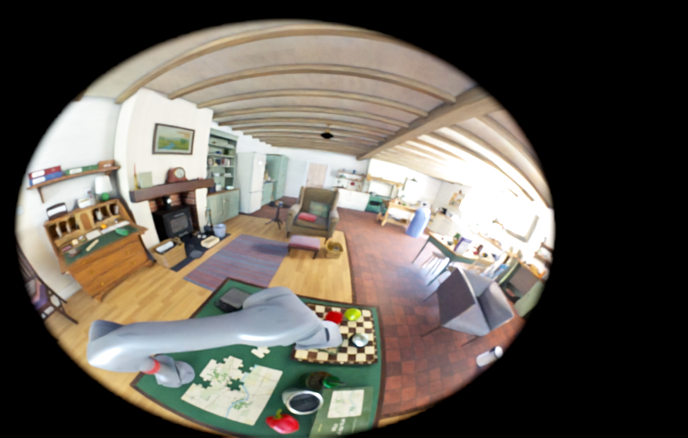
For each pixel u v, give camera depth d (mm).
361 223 4018
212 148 2431
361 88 727
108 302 749
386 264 2087
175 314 953
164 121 1000
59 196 423
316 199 2841
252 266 1820
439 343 618
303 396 140
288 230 2579
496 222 1714
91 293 624
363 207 5593
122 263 1054
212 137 2269
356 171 5376
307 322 117
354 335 422
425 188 4825
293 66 509
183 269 1558
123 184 1035
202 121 1502
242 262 1873
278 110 1523
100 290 738
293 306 137
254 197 3658
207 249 2047
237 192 3291
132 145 847
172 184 1453
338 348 379
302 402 120
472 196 2693
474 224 2599
